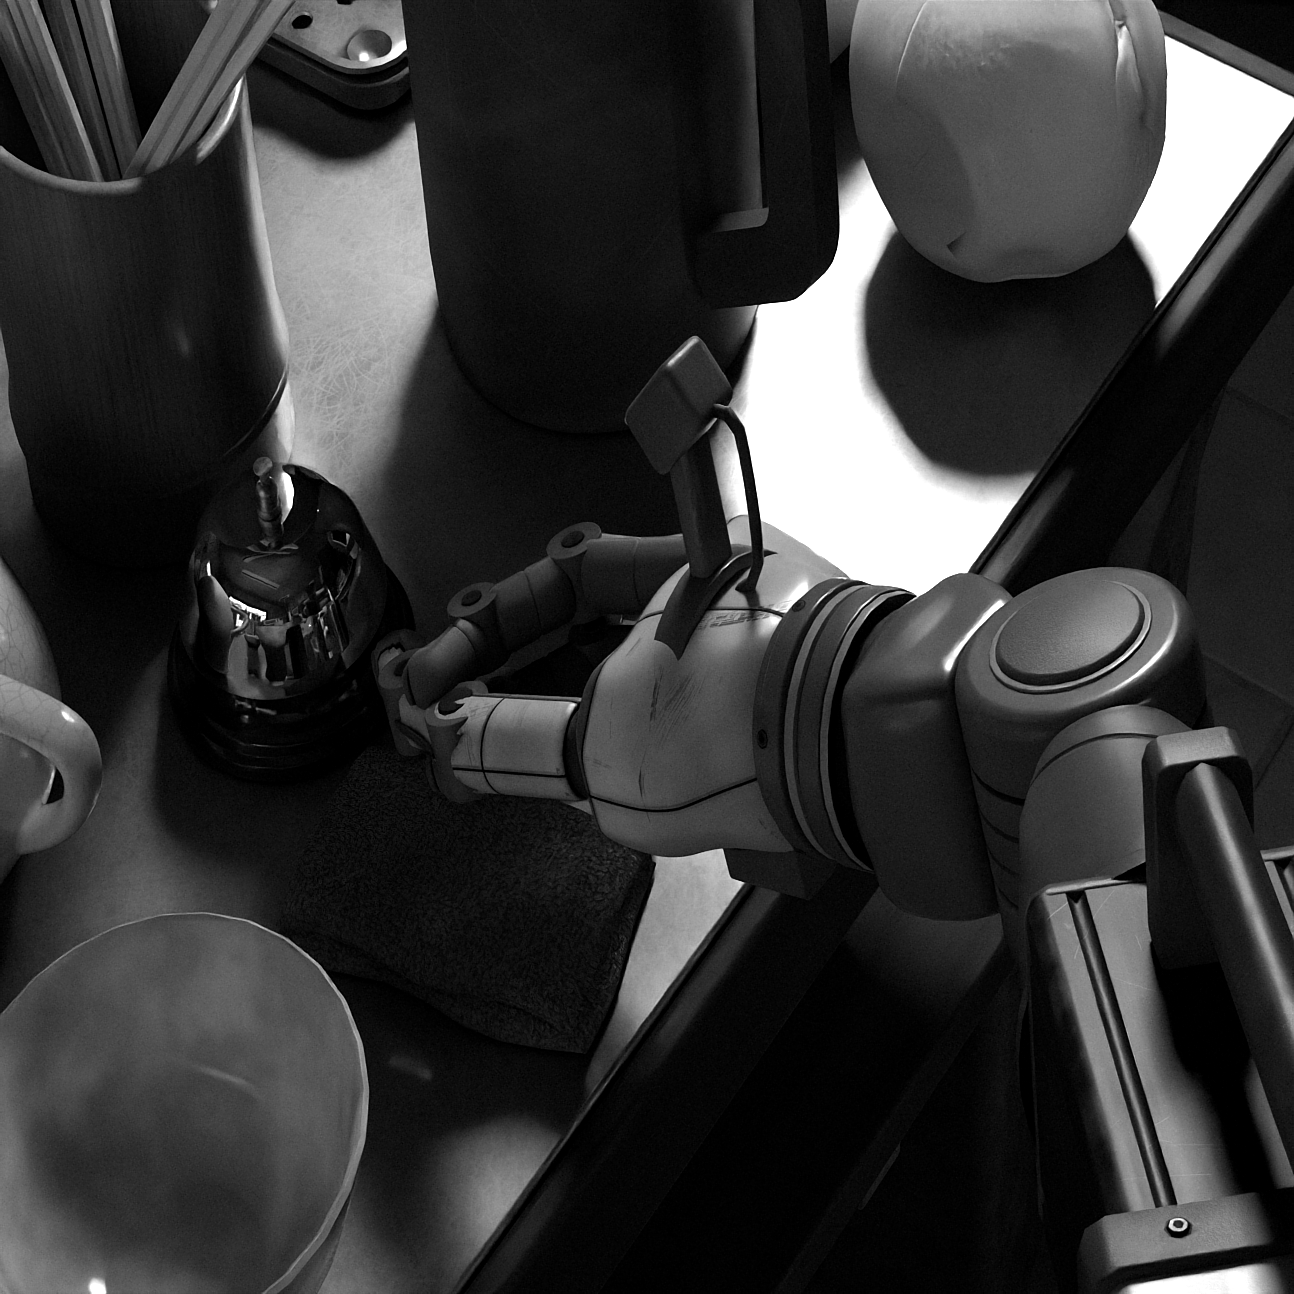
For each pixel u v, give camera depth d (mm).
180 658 1103
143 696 1113
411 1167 987
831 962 1413
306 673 1074
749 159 1154
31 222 1077
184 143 1085
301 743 1080
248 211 1115
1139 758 795
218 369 1121
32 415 1133
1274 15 2788
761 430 1163
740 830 921
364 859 1041
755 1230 1335
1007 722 830
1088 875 767
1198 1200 657
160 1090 982
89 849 1074
